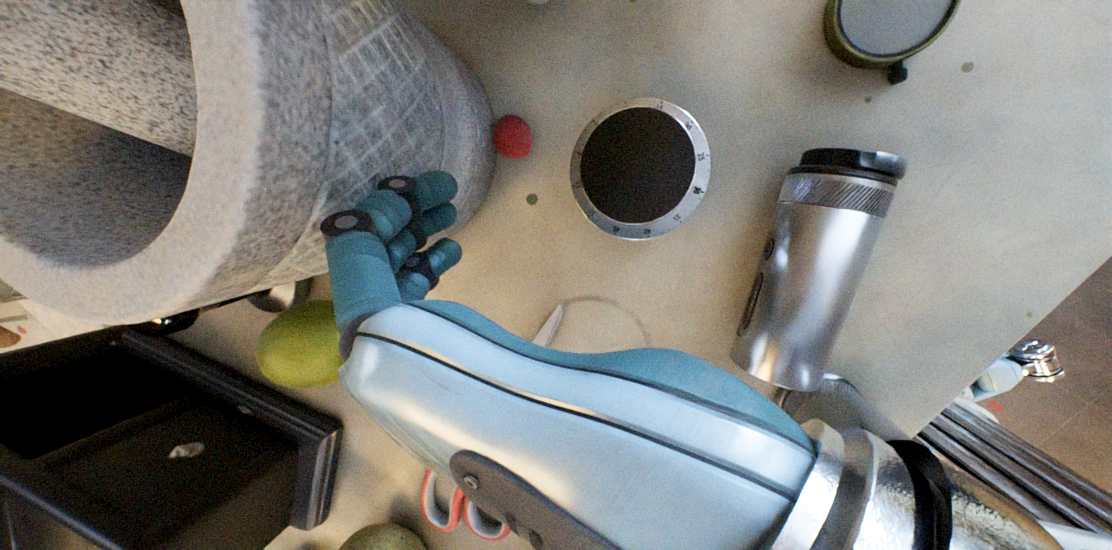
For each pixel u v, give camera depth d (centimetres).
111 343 30.3
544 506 5.4
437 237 21.7
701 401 5.4
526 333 24.2
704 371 5.9
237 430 28.0
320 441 27.8
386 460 29.2
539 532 5.6
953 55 16.7
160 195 14.5
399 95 12.8
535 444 5.6
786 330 16.5
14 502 20.4
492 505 6.3
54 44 9.7
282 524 29.4
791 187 16.6
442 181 12.0
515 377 6.1
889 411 20.2
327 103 9.9
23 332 36.6
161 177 14.9
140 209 13.7
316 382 22.7
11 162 11.9
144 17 10.8
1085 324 81.8
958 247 18.1
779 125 18.8
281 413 28.6
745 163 19.4
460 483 6.4
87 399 29.9
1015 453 49.2
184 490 23.1
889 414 20.3
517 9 20.5
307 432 28.0
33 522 20.3
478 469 5.9
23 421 26.9
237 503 24.2
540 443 5.5
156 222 13.5
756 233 20.0
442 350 6.3
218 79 8.1
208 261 9.3
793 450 5.1
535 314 23.8
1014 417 88.3
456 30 21.4
